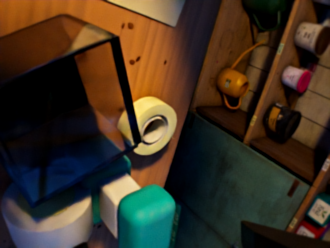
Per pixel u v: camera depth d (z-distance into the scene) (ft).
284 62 4.129
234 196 4.703
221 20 4.786
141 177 1.075
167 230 0.650
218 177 4.950
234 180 4.687
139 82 0.859
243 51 5.561
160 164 1.108
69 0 0.620
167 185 6.029
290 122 4.185
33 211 0.624
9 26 0.568
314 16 4.098
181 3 0.809
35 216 0.612
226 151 4.782
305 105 4.986
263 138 4.760
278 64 4.043
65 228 0.605
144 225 0.588
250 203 4.461
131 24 0.746
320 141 4.801
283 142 4.831
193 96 5.458
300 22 3.912
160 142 0.947
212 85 5.453
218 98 5.764
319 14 4.172
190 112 5.370
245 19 5.154
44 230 0.584
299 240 0.229
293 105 5.053
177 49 0.888
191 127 5.372
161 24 0.807
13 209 0.624
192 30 0.889
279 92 4.460
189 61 0.945
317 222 3.796
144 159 1.037
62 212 0.634
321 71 4.707
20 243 0.617
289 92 4.697
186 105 1.039
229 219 4.807
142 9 0.742
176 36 0.861
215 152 4.969
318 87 4.775
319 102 4.777
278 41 5.285
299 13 3.788
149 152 0.937
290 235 0.247
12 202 0.642
